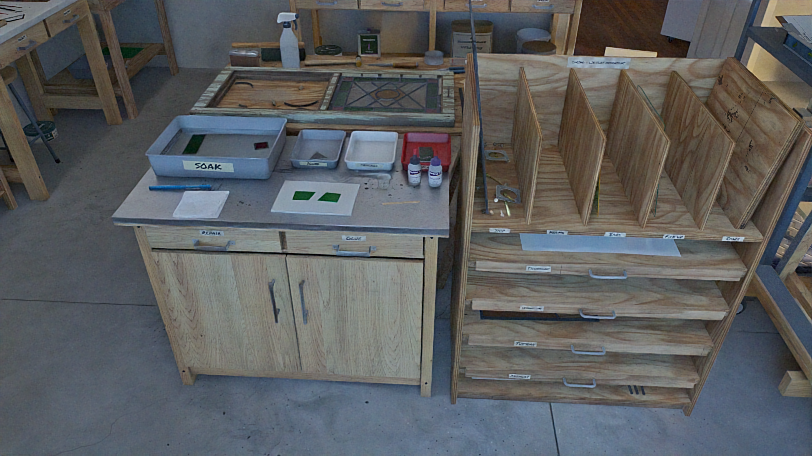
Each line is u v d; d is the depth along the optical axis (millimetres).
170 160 1905
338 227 1734
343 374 2145
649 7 6232
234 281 1916
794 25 2579
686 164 1810
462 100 2368
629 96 1859
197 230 1808
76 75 4044
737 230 1707
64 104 3970
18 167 3168
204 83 4611
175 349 2147
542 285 1938
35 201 3281
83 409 2173
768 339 2449
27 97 3981
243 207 1804
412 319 1965
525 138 1797
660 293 1906
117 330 2493
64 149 3759
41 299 2646
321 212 1772
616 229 1712
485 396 2198
